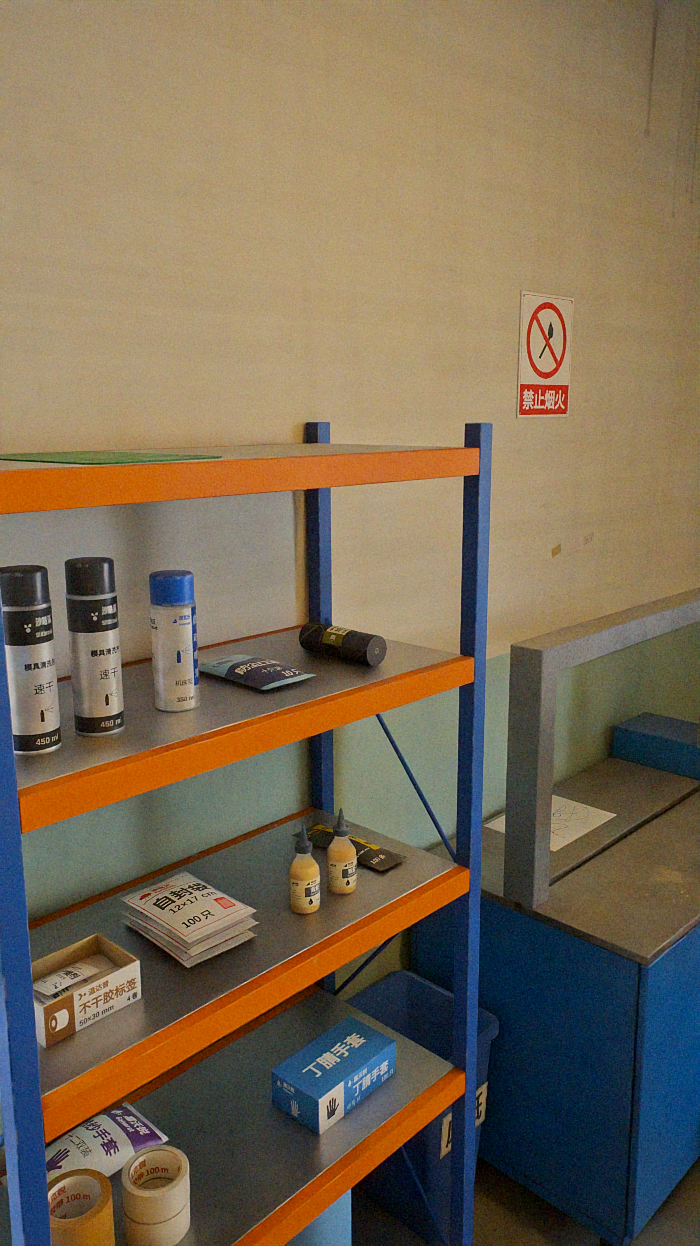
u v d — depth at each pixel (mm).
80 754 1208
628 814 2527
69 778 1131
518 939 2090
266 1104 1769
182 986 1407
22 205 1412
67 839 1624
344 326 1913
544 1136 2130
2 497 1010
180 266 1619
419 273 2049
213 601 1775
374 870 1754
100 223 1504
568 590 2686
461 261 2143
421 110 1981
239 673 1513
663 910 2046
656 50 2592
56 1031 1284
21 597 1163
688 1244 2172
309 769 2029
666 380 2915
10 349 1429
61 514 1527
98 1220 1361
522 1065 2141
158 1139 1658
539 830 2018
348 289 1906
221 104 1632
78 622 1239
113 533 1600
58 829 1609
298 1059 1782
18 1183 1156
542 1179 2155
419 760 2303
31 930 1563
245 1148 1666
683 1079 2098
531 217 2305
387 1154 1701
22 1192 1158
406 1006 2319
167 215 1587
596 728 2924
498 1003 2160
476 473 1599
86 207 1484
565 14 2282
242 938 1518
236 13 1629
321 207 1825
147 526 1646
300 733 1386
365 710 1483
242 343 1736
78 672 1256
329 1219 1820
